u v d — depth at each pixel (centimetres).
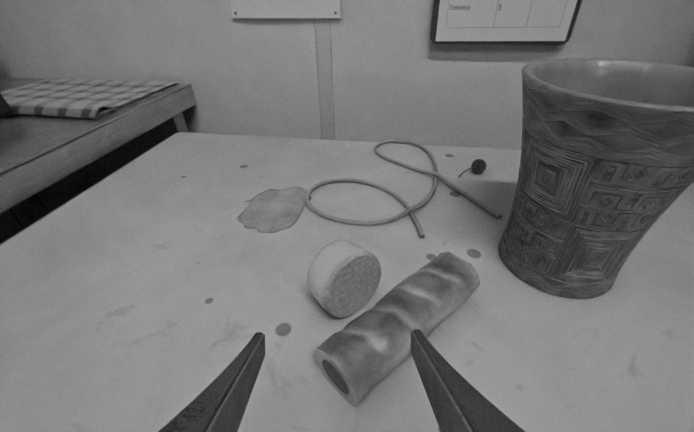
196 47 68.8
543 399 21.9
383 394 22.3
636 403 21.6
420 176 47.0
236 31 65.8
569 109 20.7
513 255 30.7
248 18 63.3
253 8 62.1
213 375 23.6
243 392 12.3
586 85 28.8
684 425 20.5
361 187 44.7
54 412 21.7
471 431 9.0
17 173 41.1
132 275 31.8
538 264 28.7
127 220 39.2
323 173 48.1
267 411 21.5
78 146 48.5
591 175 22.1
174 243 35.6
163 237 36.5
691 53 55.8
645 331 26.0
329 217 38.4
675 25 54.1
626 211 22.9
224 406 10.3
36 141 46.5
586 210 23.8
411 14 59.3
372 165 50.0
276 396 22.3
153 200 42.8
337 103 70.5
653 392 22.2
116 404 22.0
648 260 32.4
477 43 58.1
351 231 36.9
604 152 20.8
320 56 65.6
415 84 65.8
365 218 38.9
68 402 22.2
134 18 67.6
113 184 46.4
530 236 28.3
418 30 60.5
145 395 22.5
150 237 36.5
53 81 72.4
